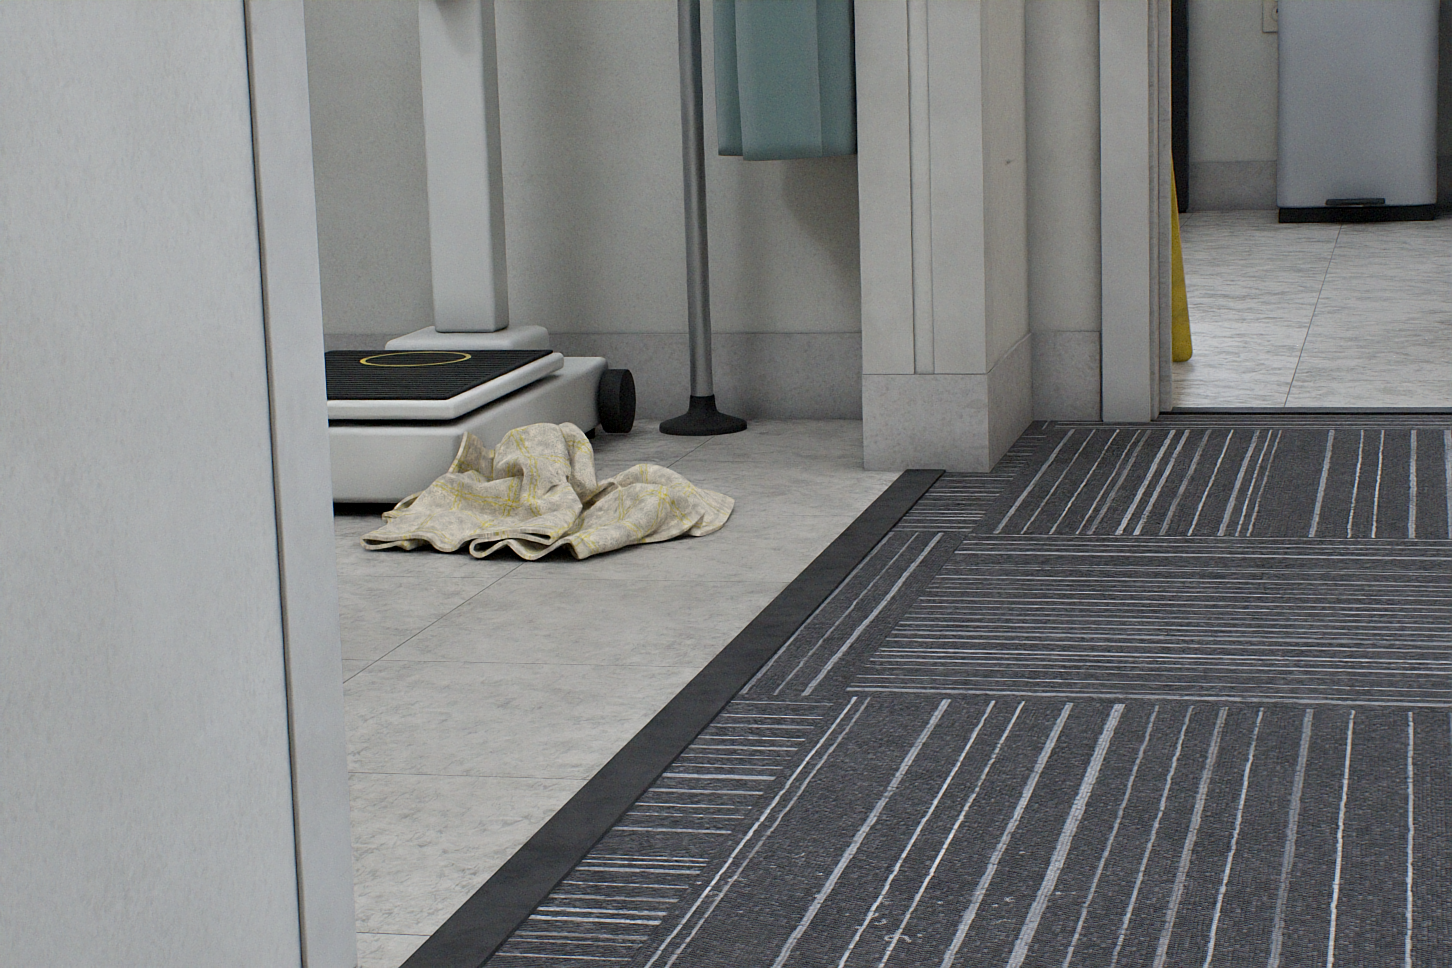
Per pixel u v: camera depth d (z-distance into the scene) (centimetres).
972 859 163.4
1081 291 322.1
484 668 213.5
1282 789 175.5
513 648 219.8
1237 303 432.7
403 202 338.7
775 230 328.9
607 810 174.5
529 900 157.7
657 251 332.6
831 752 187.1
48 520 92.1
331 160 339.8
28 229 90.7
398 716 200.1
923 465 293.4
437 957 148.9
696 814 174.1
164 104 100.4
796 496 281.4
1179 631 218.4
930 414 292.3
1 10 88.9
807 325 330.0
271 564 109.9
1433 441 301.7
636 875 162.5
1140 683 202.8
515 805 177.1
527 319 337.6
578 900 158.4
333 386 284.8
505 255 321.9
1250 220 576.0
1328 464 289.9
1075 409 324.1
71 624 93.7
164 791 100.8
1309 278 464.1
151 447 99.5
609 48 329.7
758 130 285.5
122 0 97.1
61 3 92.8
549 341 337.1
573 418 311.6
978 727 192.2
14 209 89.8
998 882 159.1
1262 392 340.4
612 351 335.5
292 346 111.0
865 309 292.1
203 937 104.1
